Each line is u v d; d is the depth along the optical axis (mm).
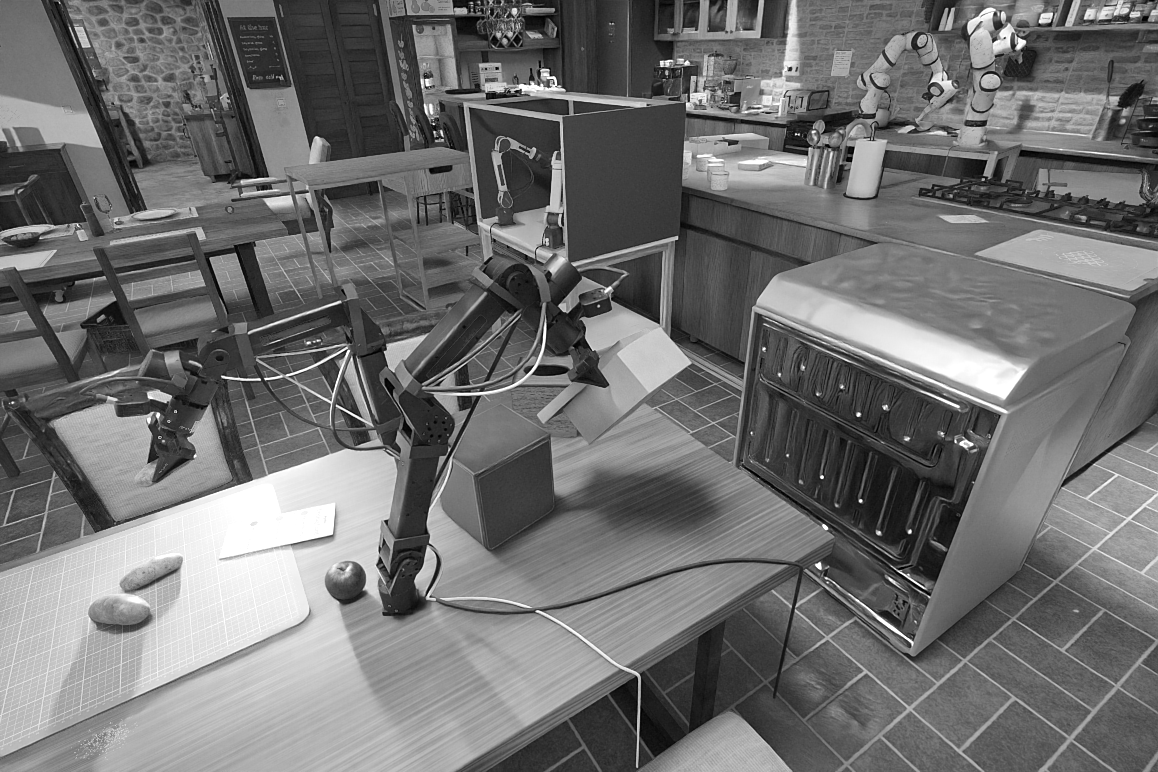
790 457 1930
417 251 3826
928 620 1664
